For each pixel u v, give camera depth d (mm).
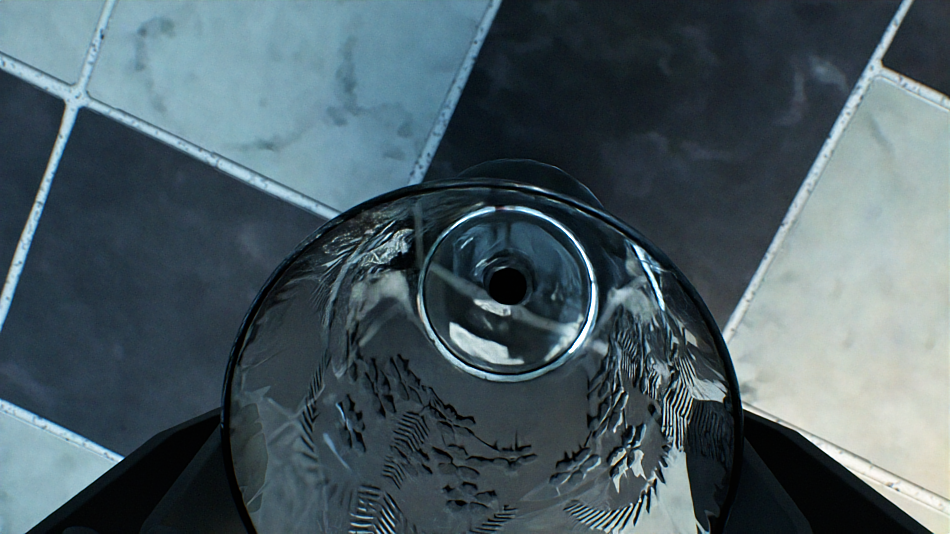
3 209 295
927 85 263
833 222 272
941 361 277
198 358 299
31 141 290
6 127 290
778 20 263
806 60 264
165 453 122
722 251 277
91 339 301
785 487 124
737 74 267
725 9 264
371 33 274
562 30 269
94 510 113
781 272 277
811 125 268
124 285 296
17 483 313
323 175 283
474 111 276
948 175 267
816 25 262
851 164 269
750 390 284
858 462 286
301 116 281
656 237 278
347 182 283
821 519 120
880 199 270
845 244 273
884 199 270
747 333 281
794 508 99
